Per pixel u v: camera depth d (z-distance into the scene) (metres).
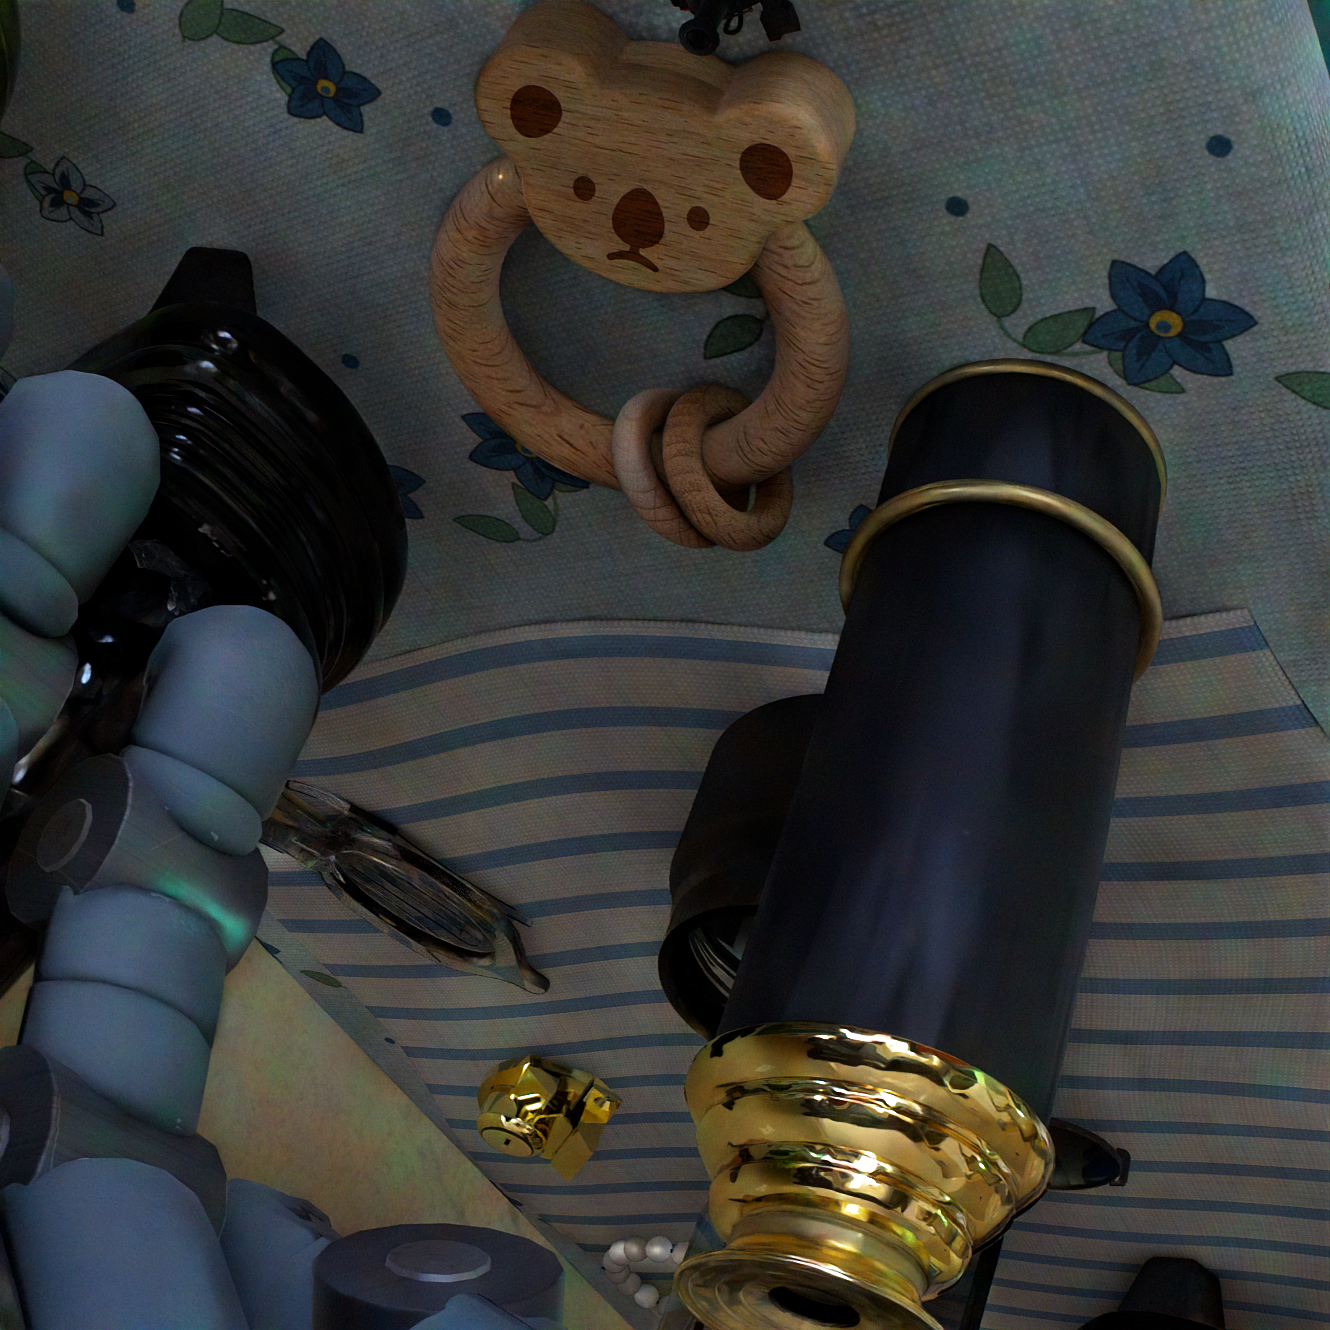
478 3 0.248
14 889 0.157
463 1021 0.522
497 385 0.288
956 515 0.242
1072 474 0.241
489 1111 0.534
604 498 0.324
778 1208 0.199
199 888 0.153
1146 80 0.209
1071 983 0.209
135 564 0.305
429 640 0.383
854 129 0.233
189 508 0.284
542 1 0.243
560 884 0.438
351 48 0.265
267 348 0.295
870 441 0.283
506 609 0.363
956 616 0.230
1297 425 0.240
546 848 0.428
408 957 0.504
